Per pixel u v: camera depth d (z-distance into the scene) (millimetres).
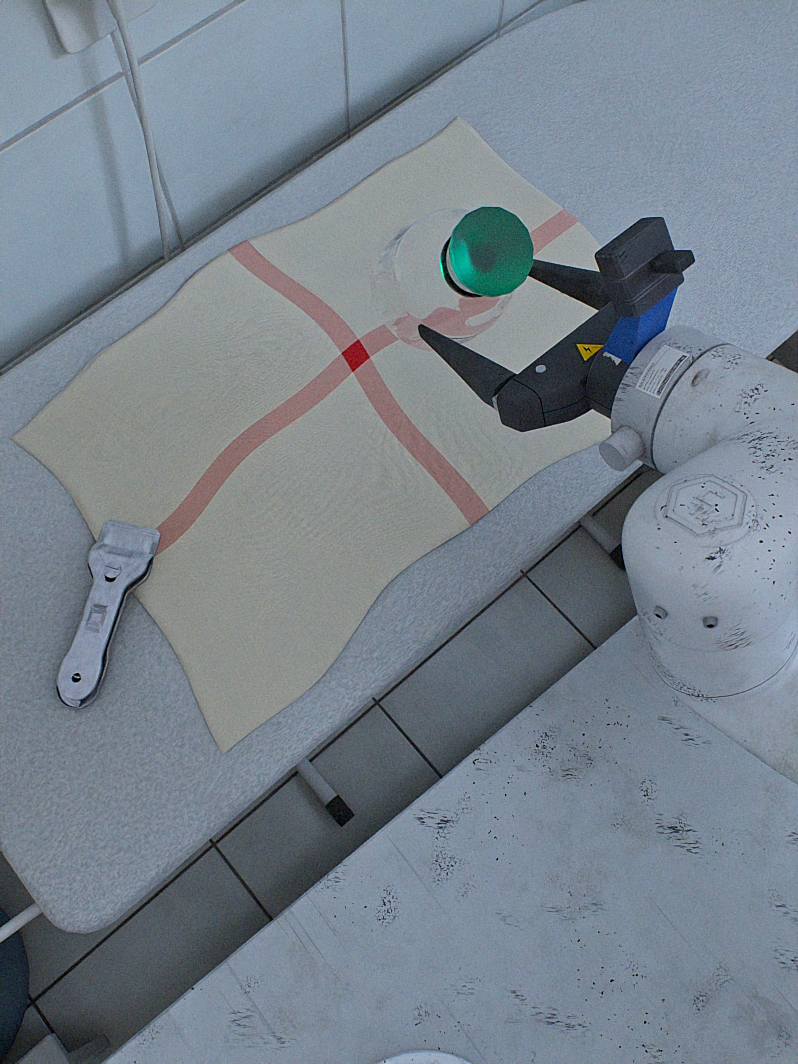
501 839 584
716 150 809
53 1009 1366
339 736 1503
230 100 771
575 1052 544
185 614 665
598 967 560
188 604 667
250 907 1415
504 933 566
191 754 632
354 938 564
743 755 603
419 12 853
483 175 797
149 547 675
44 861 609
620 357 504
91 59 651
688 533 392
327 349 739
